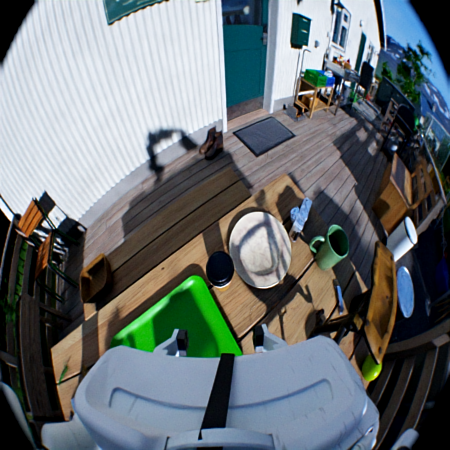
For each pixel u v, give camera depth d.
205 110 1.659
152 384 0.070
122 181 1.533
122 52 0.773
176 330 0.141
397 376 0.323
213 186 0.966
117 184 1.507
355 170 1.628
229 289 0.404
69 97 0.649
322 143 1.876
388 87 2.750
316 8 1.120
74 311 1.025
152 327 0.360
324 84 1.840
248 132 1.980
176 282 0.420
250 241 0.454
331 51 1.687
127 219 1.484
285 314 0.361
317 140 1.907
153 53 0.956
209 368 0.088
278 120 2.139
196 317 0.371
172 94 1.318
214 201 0.913
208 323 0.364
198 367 0.088
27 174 0.567
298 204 0.508
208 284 0.413
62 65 0.442
